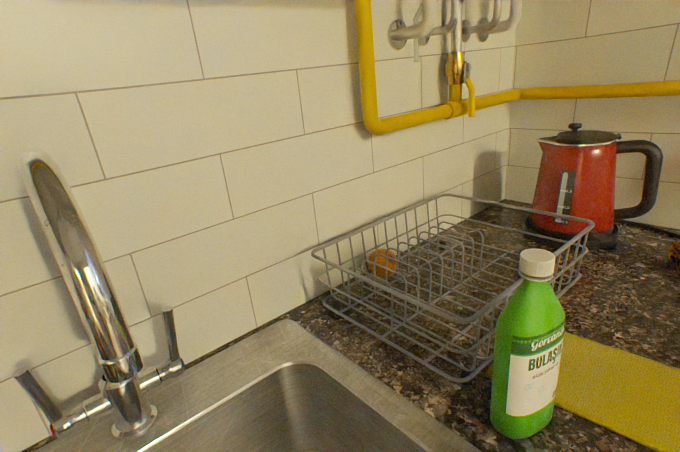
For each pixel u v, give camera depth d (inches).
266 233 25.36
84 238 10.18
